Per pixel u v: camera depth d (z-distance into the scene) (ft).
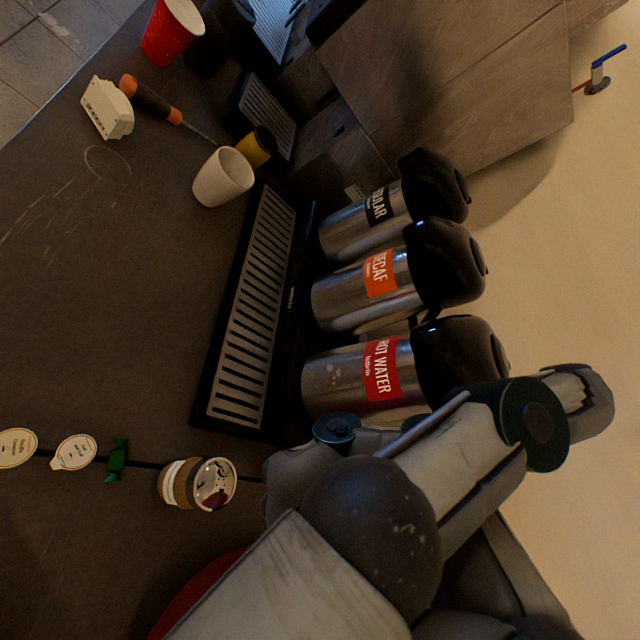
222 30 2.034
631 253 1.754
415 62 1.916
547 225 2.119
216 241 2.034
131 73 1.856
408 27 1.782
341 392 1.628
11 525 1.046
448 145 2.336
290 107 3.044
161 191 1.806
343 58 1.924
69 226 1.393
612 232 1.857
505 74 1.938
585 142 2.211
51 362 1.223
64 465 1.104
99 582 1.175
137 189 1.692
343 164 2.533
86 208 1.467
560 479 1.529
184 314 1.724
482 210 2.503
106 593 1.183
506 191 2.440
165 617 1.177
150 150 1.819
